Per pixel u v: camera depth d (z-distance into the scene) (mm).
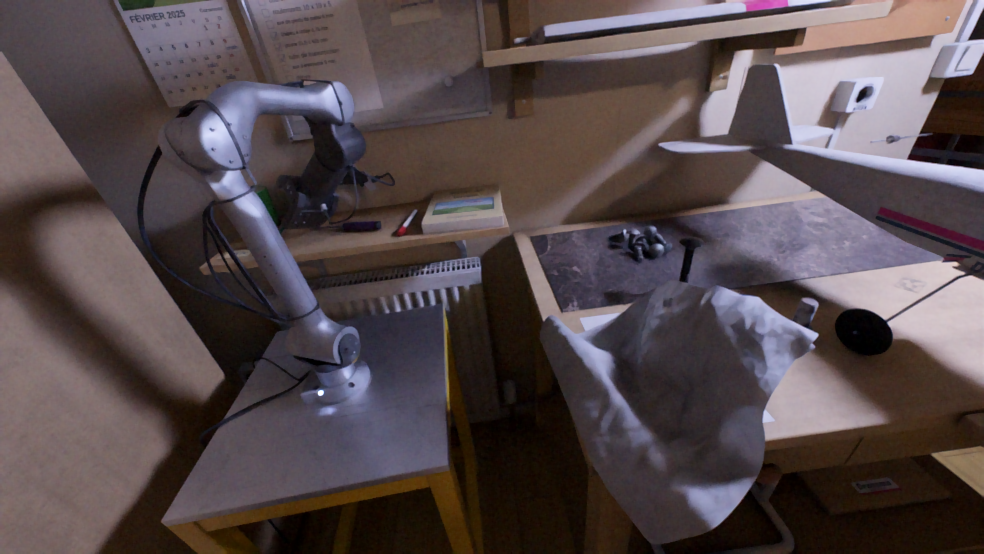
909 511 826
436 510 1114
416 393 630
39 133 540
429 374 666
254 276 998
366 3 706
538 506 1092
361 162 867
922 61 855
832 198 612
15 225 498
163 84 751
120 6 683
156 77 744
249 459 552
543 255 836
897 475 879
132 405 622
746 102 798
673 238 838
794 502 867
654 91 840
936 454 1096
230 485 518
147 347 663
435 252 1006
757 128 778
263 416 623
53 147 556
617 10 754
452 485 536
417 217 821
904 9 768
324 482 507
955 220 447
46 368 511
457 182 911
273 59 740
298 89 529
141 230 453
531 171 912
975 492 844
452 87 793
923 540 778
